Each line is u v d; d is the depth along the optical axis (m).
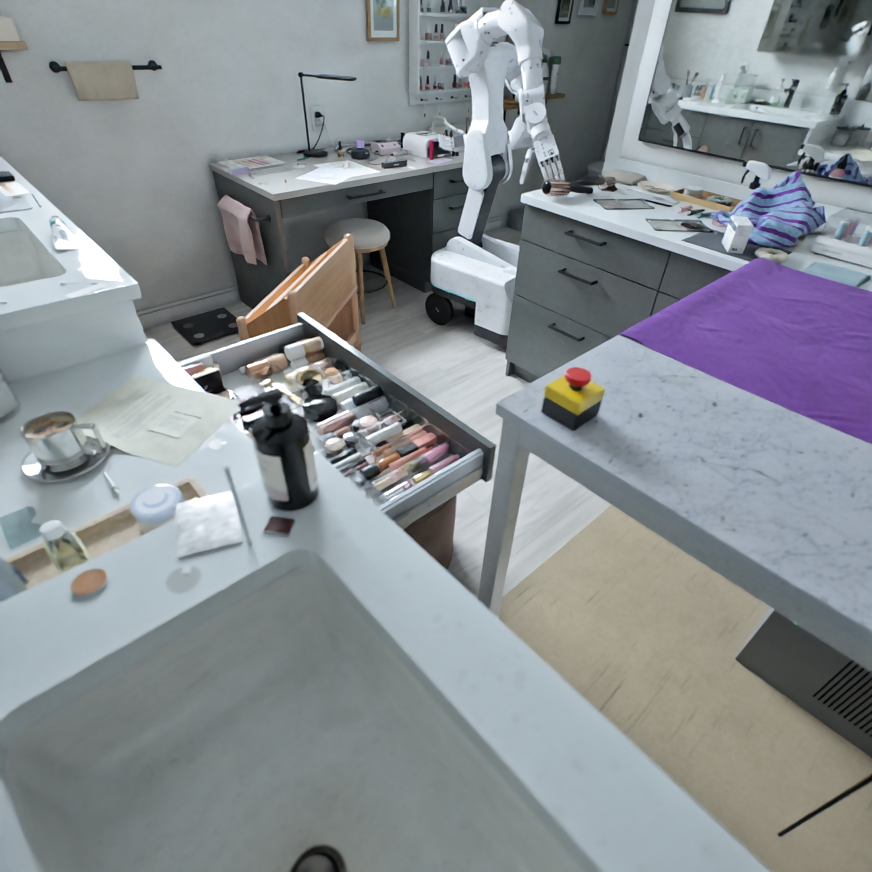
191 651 0.607
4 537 0.819
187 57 2.398
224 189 2.675
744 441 0.836
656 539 1.555
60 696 0.512
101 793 0.578
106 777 0.588
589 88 4.239
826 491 0.754
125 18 2.198
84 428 0.914
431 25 3.080
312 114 2.883
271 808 0.581
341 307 2.296
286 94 2.750
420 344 2.839
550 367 2.366
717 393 0.939
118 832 0.554
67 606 0.564
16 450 0.971
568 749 0.475
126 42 2.236
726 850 0.423
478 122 2.457
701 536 0.697
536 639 1.294
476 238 2.843
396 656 0.572
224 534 0.643
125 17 2.197
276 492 0.658
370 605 0.581
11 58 2.040
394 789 0.596
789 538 0.683
